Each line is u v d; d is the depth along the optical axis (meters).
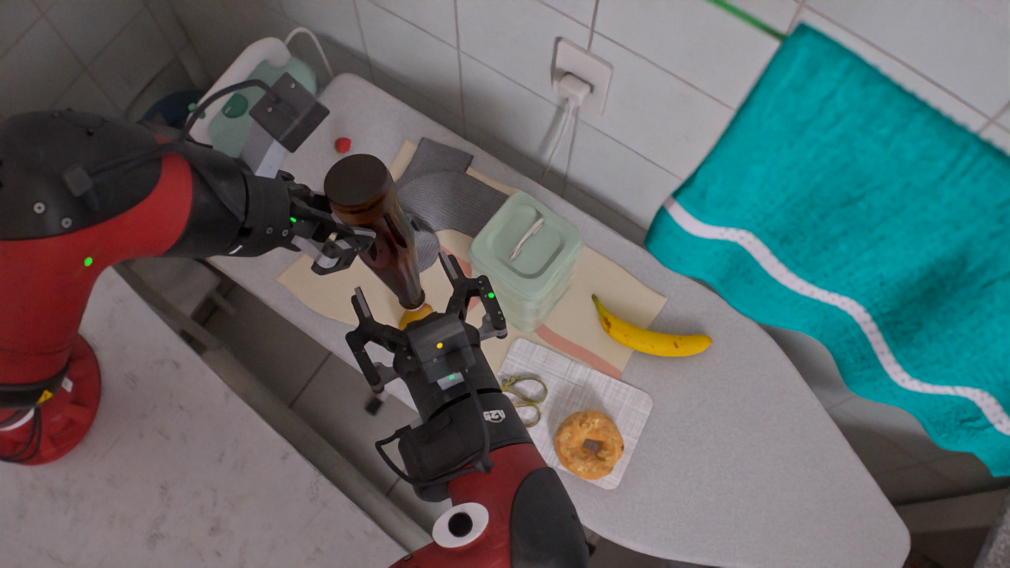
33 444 0.996
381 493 1.878
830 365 1.231
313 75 1.210
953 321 0.332
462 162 1.185
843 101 0.288
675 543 1.010
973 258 0.306
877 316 0.394
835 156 0.313
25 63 1.422
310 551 0.968
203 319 2.020
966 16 0.564
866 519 1.017
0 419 0.881
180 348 1.055
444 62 1.175
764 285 0.437
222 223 0.529
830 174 0.331
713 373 1.087
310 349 1.996
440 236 1.152
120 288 1.084
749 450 1.051
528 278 0.955
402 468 1.898
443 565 0.589
